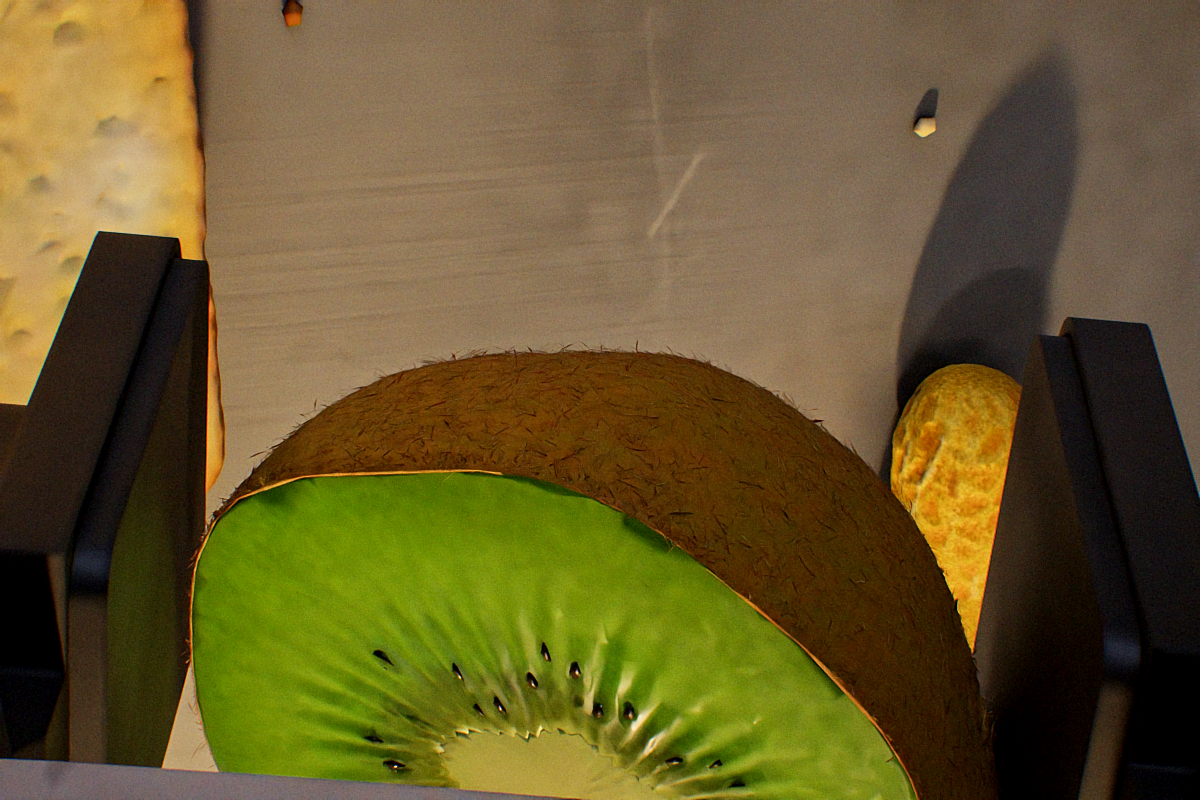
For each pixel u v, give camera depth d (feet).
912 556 0.576
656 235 0.847
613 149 0.825
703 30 0.820
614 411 0.558
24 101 0.677
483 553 0.557
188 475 0.600
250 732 0.622
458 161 0.801
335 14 0.761
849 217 0.879
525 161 0.812
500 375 0.584
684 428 0.559
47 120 0.682
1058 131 0.904
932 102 0.874
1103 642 0.506
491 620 0.568
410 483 0.555
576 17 0.797
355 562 0.574
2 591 0.496
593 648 0.561
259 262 0.785
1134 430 0.560
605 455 0.546
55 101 0.681
